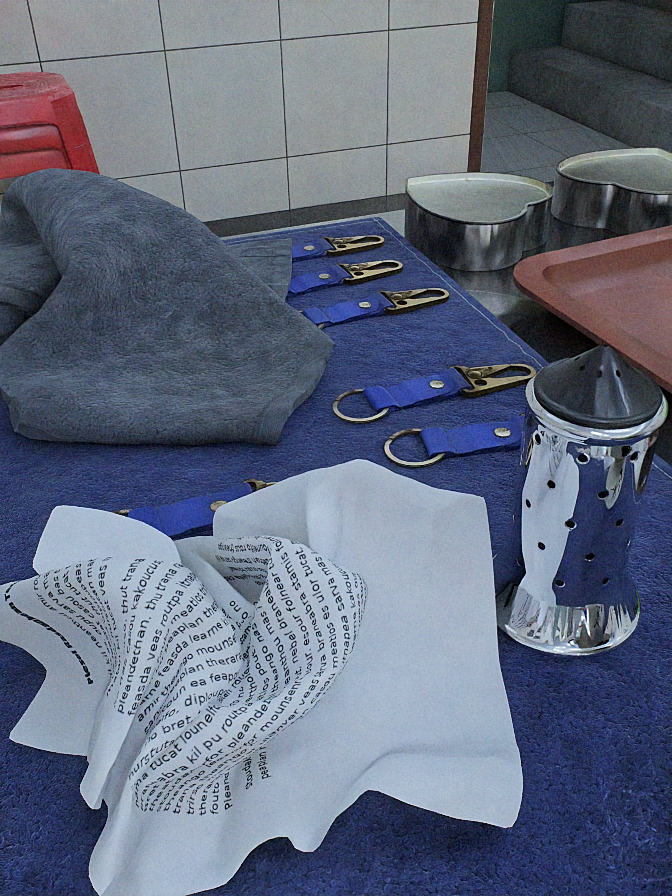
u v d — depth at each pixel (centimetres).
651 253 52.7
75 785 25.1
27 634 27.0
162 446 39.1
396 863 23.0
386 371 44.1
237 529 31.6
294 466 37.6
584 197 59.5
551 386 25.1
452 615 28.8
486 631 28.7
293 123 234.4
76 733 26.3
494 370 43.2
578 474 24.9
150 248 43.7
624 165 62.7
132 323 42.9
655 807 24.1
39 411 37.9
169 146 226.9
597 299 50.3
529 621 28.4
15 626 26.6
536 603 28.2
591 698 27.2
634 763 25.3
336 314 48.9
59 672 27.8
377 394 41.4
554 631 28.1
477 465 37.4
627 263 52.2
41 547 26.6
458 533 28.7
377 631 29.0
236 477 37.1
